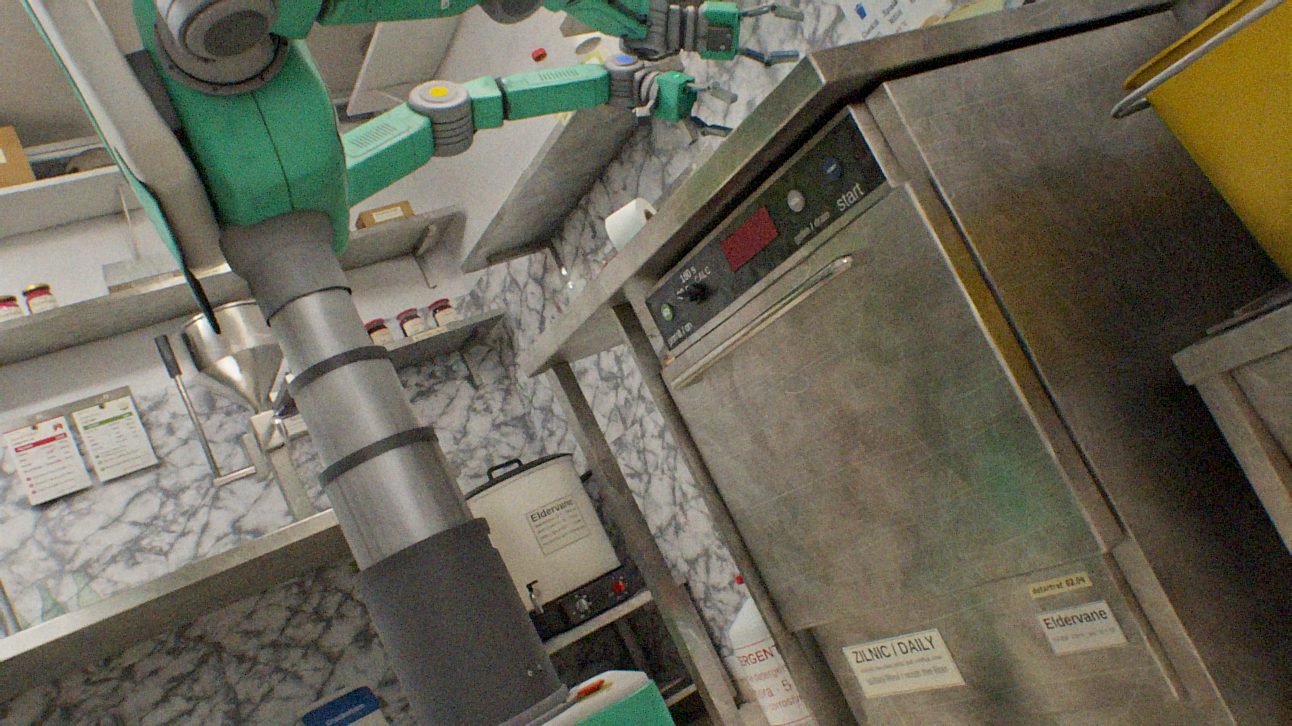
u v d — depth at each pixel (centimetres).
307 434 287.8
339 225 134.6
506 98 182.8
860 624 146.0
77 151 315.0
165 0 100.7
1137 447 113.4
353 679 303.0
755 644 166.9
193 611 271.5
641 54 157.2
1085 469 109.5
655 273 154.9
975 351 111.9
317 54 335.8
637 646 334.2
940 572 126.7
